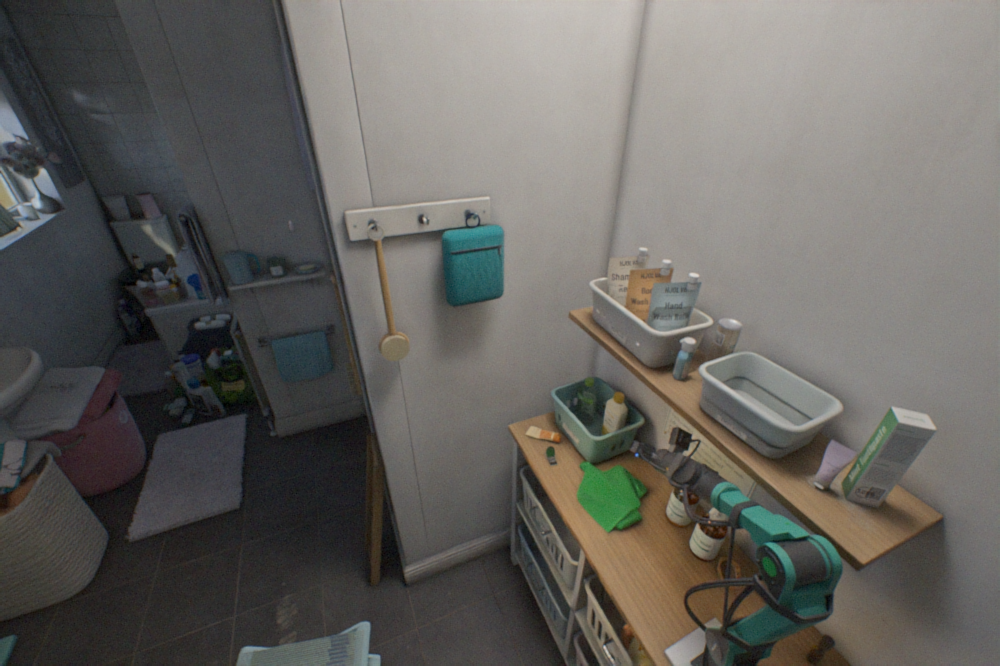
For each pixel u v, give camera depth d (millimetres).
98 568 1885
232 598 1780
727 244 952
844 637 892
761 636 696
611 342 1118
